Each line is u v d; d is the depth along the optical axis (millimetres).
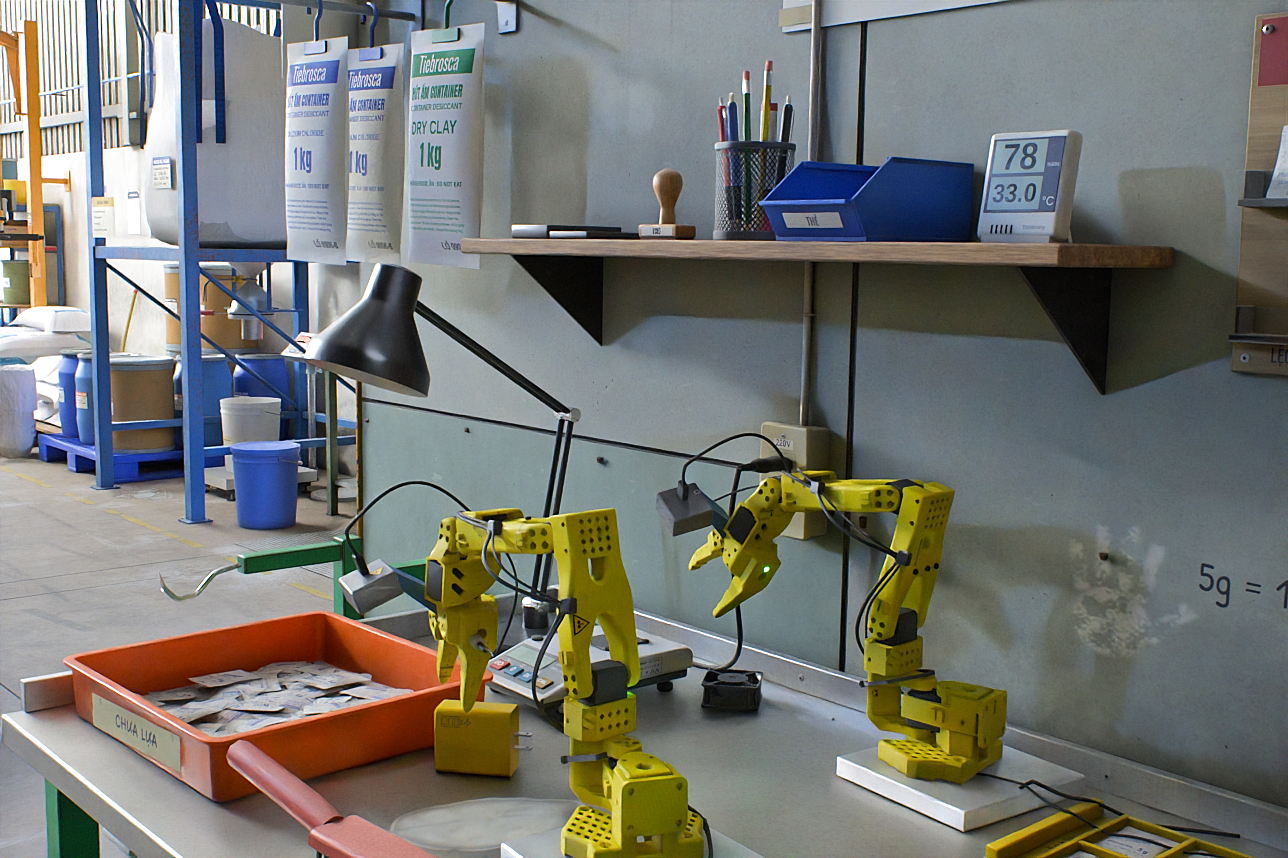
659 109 1665
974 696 1238
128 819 1175
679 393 1674
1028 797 1209
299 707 1406
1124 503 1246
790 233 1309
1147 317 1217
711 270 1618
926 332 1395
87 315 10367
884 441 1445
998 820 1190
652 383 1709
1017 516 1331
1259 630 1162
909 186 1274
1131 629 1249
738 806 1217
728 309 1602
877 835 1162
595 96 1751
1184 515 1204
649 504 1730
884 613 1267
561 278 1722
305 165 1946
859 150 1446
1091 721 1287
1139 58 1205
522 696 1438
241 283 8307
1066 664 1302
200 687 1487
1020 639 1338
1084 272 1210
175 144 6803
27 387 8458
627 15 1695
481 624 1226
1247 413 1156
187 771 1233
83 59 7195
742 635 1519
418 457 2123
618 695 1112
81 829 1419
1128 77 1214
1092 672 1282
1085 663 1287
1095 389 1259
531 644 1529
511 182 1896
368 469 2238
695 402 1654
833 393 1492
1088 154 1248
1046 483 1304
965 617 1384
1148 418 1223
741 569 1398
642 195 1698
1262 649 1161
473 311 1986
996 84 1314
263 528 6469
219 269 8236
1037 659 1325
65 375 8225
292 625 1580
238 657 1537
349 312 1502
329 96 1900
